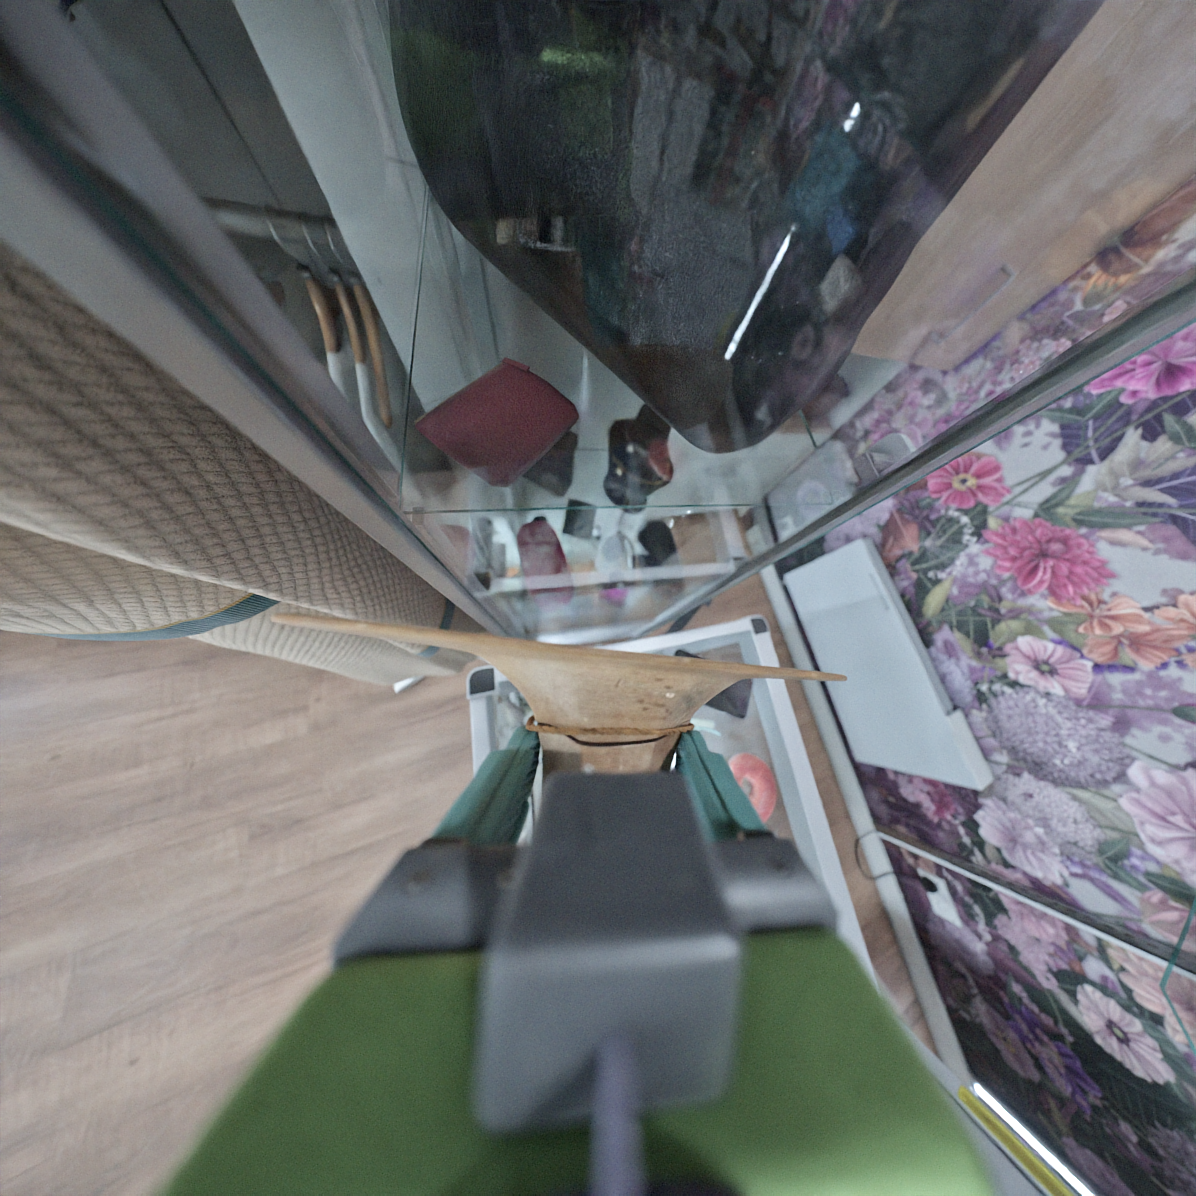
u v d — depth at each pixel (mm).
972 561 879
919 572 1013
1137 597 628
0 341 81
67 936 718
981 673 899
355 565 253
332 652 399
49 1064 654
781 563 1600
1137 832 671
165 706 903
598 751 131
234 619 244
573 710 131
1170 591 591
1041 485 730
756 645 564
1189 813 606
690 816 56
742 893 63
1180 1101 661
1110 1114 766
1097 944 751
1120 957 718
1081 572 694
